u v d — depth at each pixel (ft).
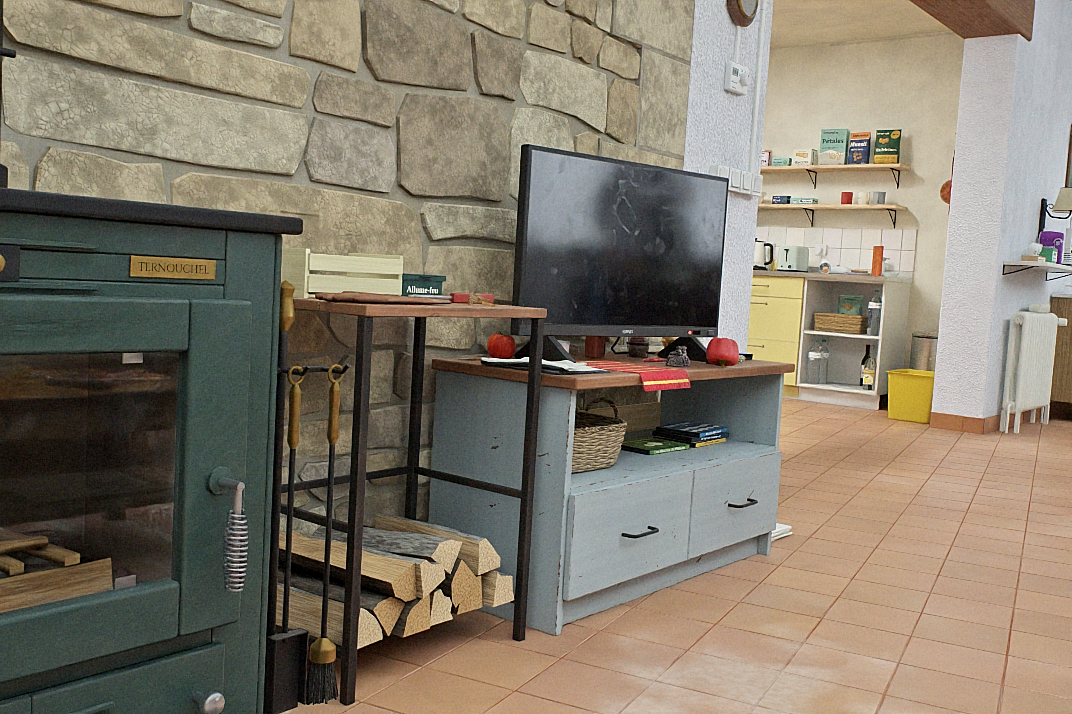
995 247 19.592
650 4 9.817
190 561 3.995
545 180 7.876
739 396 9.959
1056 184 22.499
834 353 24.976
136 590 3.843
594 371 7.464
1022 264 19.666
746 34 11.299
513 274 8.667
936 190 23.455
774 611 8.130
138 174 5.967
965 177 19.907
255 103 6.595
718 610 8.073
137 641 3.850
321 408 7.220
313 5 6.836
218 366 4.009
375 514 7.711
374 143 7.340
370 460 7.618
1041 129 21.116
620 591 8.054
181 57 6.125
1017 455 17.322
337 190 7.177
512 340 8.178
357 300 5.830
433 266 7.953
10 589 3.978
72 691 3.725
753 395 9.866
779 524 10.723
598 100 9.337
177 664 4.054
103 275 3.722
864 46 24.425
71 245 3.594
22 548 4.151
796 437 17.895
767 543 9.808
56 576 4.123
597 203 8.257
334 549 6.510
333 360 7.293
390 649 6.831
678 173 8.853
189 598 4.007
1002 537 11.181
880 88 24.208
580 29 9.055
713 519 8.794
